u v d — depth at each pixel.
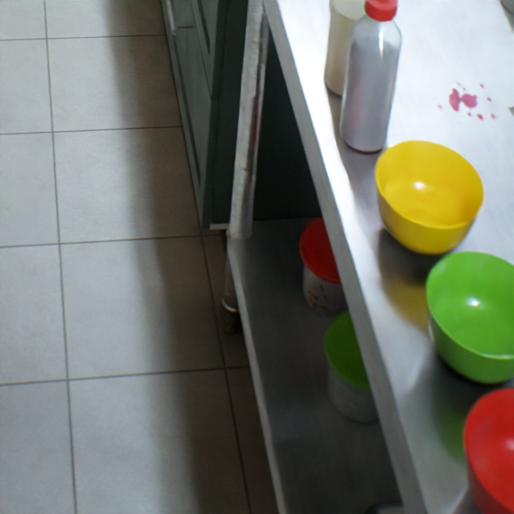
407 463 1.199
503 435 1.186
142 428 2.203
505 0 1.752
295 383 2.029
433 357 1.281
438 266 1.289
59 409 2.220
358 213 1.429
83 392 2.251
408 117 1.563
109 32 3.047
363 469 1.917
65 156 2.708
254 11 2.046
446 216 1.419
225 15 2.197
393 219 1.355
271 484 2.137
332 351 1.967
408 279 1.359
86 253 2.502
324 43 1.664
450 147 1.526
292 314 2.137
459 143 1.533
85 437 2.180
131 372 2.292
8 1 3.111
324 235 2.155
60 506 2.077
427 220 1.416
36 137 2.747
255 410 2.249
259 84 2.109
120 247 2.521
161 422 2.215
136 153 2.732
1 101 2.828
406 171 1.438
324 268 2.098
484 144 1.535
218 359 2.328
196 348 2.344
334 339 1.985
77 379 2.271
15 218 2.560
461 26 1.715
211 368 2.312
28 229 2.539
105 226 2.561
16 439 2.167
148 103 2.859
